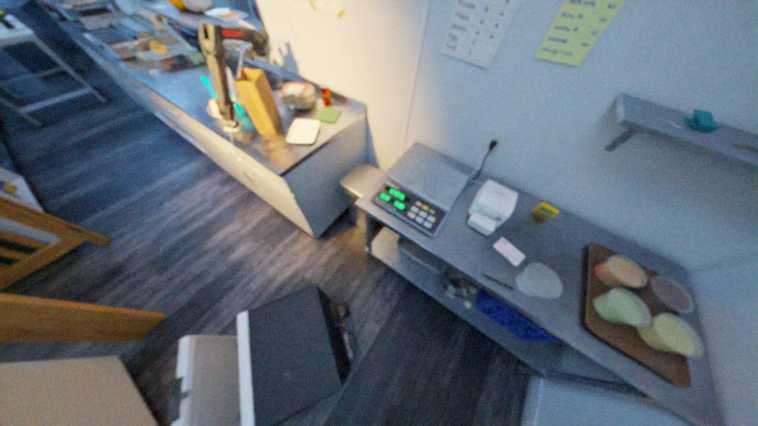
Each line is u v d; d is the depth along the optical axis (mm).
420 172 963
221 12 1706
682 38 498
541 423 1046
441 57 847
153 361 1209
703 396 577
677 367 611
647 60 552
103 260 1533
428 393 1195
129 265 1523
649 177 716
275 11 1179
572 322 676
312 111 1274
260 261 1595
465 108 932
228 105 1038
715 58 489
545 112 768
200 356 857
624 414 773
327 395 758
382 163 1574
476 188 1005
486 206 815
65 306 882
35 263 1323
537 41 653
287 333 864
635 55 558
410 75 976
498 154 988
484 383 1235
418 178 939
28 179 1862
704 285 767
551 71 682
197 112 1208
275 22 1236
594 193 855
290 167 997
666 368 610
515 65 726
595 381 829
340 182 1353
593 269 786
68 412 804
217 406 856
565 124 757
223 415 871
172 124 2245
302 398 749
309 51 1238
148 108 2419
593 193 858
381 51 978
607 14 539
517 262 789
